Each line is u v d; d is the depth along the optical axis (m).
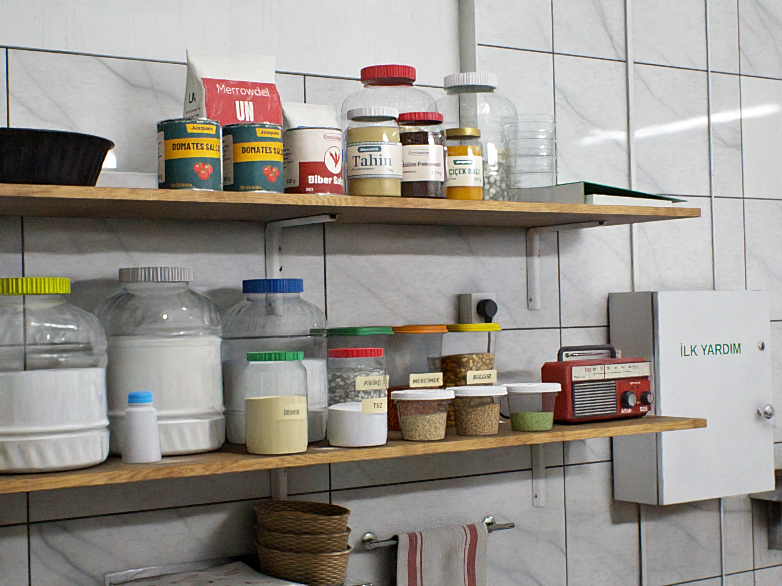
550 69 3.029
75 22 2.469
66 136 2.017
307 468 2.652
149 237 2.479
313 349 2.666
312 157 2.298
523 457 2.956
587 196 2.671
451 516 2.843
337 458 2.271
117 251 2.443
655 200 2.750
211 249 2.549
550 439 2.532
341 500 2.693
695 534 3.245
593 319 3.081
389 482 2.758
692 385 3.023
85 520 2.397
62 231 2.387
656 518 3.175
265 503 2.580
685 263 3.251
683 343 3.011
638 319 3.019
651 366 2.988
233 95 2.437
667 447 2.975
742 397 3.113
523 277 2.970
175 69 2.583
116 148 2.512
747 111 3.387
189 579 2.416
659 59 3.220
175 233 2.508
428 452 2.376
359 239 2.733
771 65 3.442
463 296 2.856
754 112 3.402
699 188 3.285
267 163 2.241
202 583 2.387
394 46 2.859
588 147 3.086
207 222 2.545
